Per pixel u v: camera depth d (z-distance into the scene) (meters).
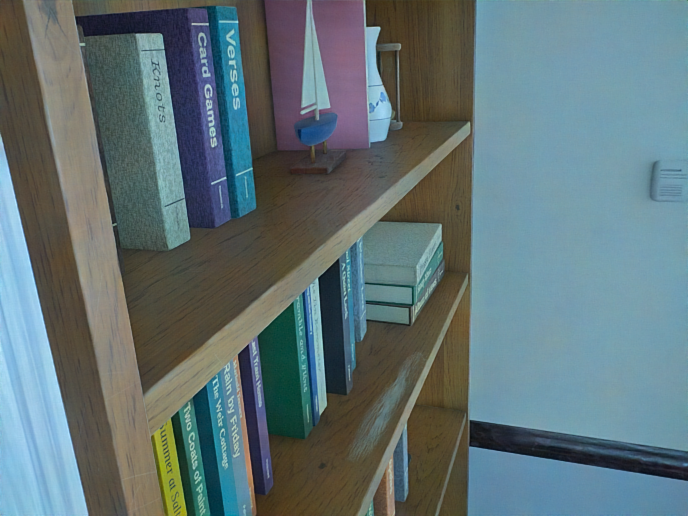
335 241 0.453
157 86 0.410
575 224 1.175
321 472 0.606
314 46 0.675
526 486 1.397
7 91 0.195
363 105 0.790
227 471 0.477
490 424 1.366
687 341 1.178
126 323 0.234
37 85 0.190
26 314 0.146
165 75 0.418
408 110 1.038
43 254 0.213
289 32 0.775
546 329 1.261
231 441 0.490
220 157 0.484
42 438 0.153
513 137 1.161
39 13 0.187
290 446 0.648
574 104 1.108
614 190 1.133
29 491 0.151
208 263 0.407
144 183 0.423
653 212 1.123
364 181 0.619
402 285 0.893
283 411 0.655
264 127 0.797
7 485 0.144
